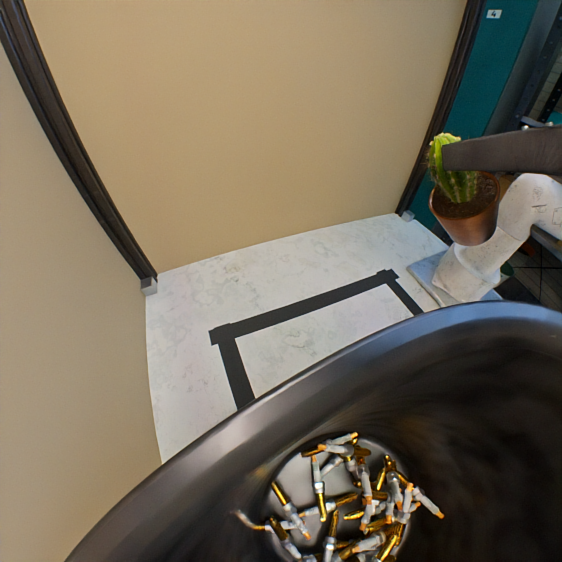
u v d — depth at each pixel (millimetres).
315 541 145
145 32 128
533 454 68
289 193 403
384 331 56
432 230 921
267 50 191
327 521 160
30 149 121
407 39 203
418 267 417
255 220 424
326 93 263
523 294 693
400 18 173
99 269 238
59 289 153
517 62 271
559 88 306
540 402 65
